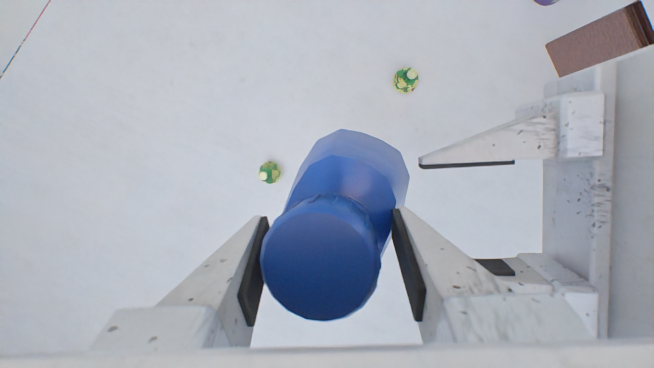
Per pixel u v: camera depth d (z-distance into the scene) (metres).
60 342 0.558
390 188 0.094
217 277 0.069
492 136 0.100
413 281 0.071
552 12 0.416
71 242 0.528
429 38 0.434
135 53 0.473
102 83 0.484
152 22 0.464
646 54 0.080
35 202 0.523
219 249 0.080
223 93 0.470
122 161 0.499
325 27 0.444
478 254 0.470
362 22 0.439
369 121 0.457
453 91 0.441
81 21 0.473
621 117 0.089
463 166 0.107
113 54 0.476
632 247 0.088
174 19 0.461
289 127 0.468
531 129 0.096
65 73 0.487
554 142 0.094
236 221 0.497
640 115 0.083
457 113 0.444
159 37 0.466
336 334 0.509
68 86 0.489
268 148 0.475
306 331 0.513
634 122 0.085
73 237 0.526
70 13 0.473
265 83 0.462
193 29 0.460
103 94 0.486
